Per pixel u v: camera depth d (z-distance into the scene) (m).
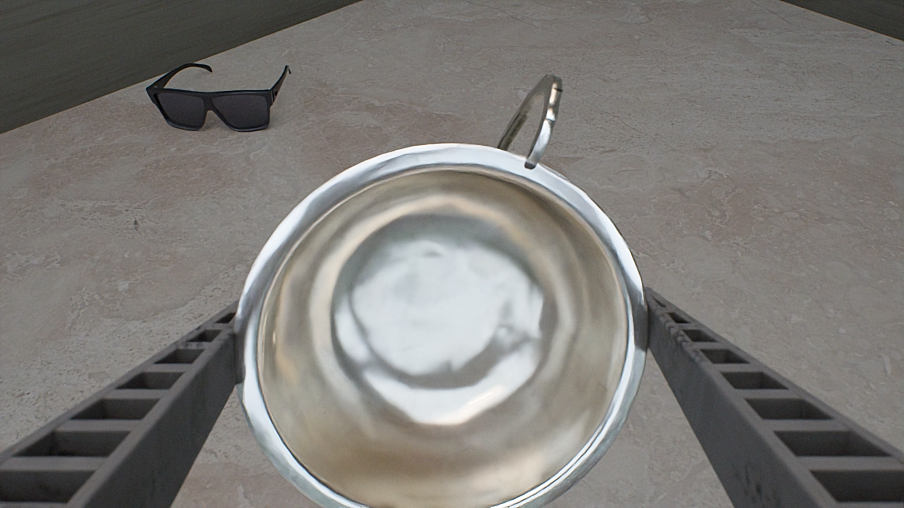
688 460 0.435
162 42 1.080
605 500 0.416
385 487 0.149
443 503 0.148
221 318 0.134
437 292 0.169
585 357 0.158
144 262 0.576
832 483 0.083
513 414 0.168
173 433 0.099
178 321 0.527
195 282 0.558
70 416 0.095
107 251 0.587
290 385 0.148
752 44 0.855
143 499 0.090
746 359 0.114
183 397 0.103
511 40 0.871
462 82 0.793
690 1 0.952
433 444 0.166
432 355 0.173
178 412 0.101
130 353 0.504
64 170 0.675
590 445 0.143
